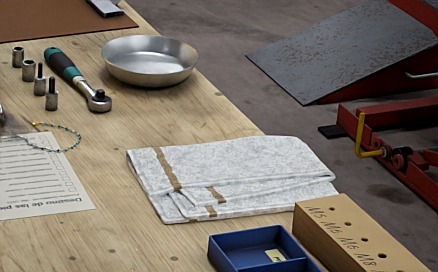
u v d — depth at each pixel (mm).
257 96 3915
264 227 1487
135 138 1722
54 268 1427
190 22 4408
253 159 1660
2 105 1779
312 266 1429
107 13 2105
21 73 1878
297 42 4172
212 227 1532
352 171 3530
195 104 1831
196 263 1459
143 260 1456
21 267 1423
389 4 4241
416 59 3982
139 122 1766
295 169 1645
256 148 1683
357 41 4098
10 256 1441
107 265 1441
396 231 3259
